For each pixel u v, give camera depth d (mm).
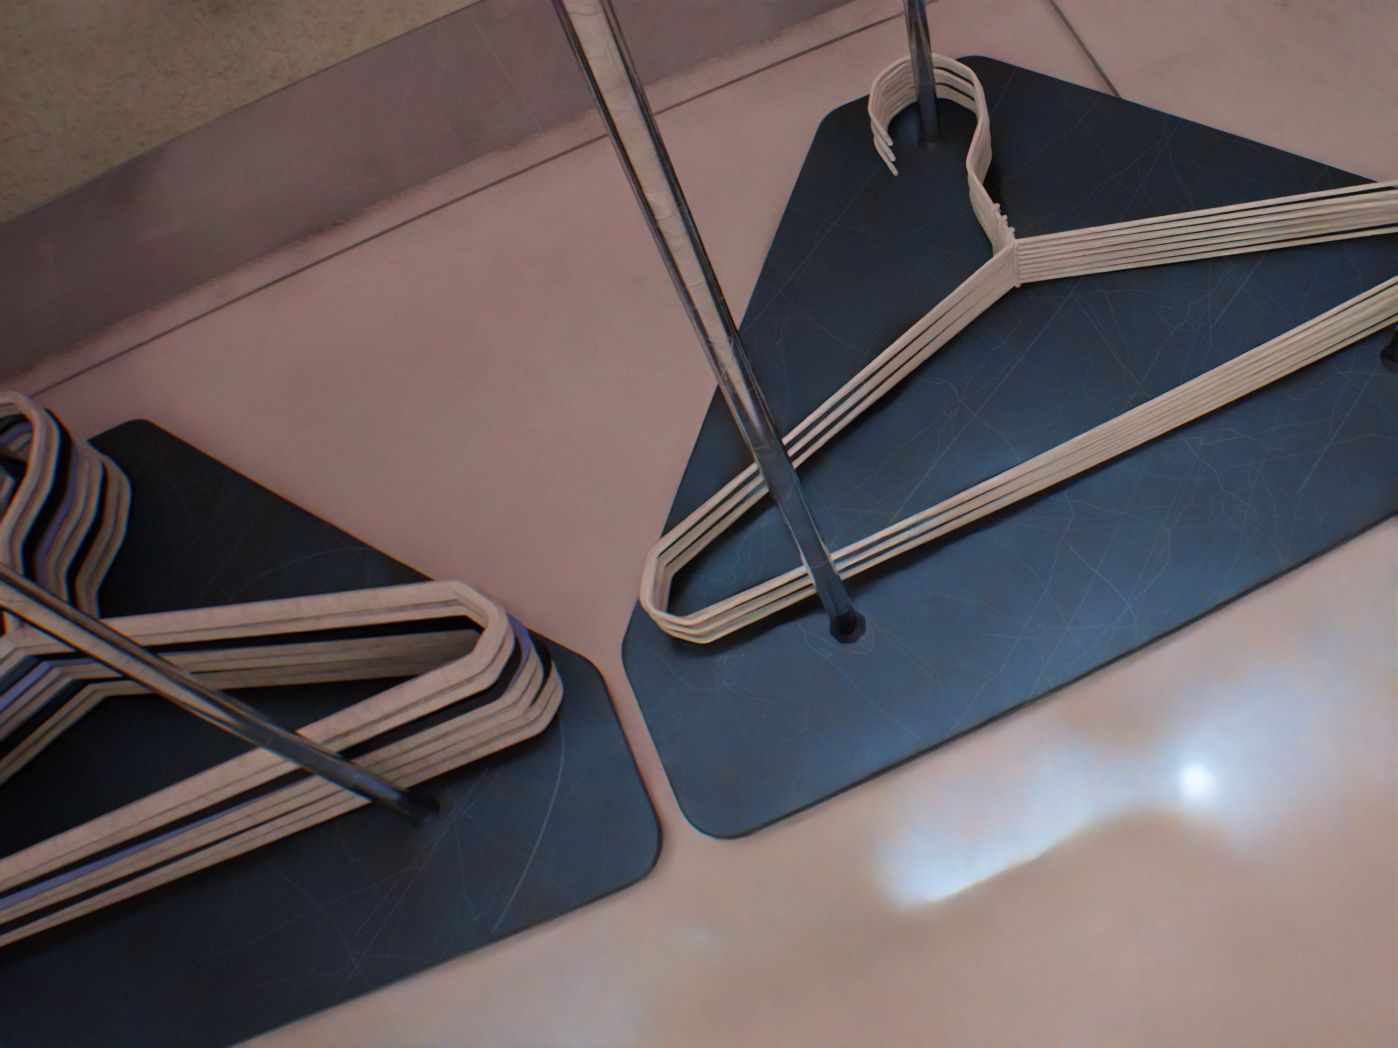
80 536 554
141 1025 474
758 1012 493
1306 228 633
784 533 583
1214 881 514
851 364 622
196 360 648
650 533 597
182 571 578
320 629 501
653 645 559
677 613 566
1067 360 619
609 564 590
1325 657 558
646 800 525
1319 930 502
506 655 492
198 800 461
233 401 636
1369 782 530
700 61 728
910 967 501
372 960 491
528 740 538
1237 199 659
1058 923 508
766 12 723
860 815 533
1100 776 537
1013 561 573
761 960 503
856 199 667
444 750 521
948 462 597
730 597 542
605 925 511
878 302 638
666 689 549
